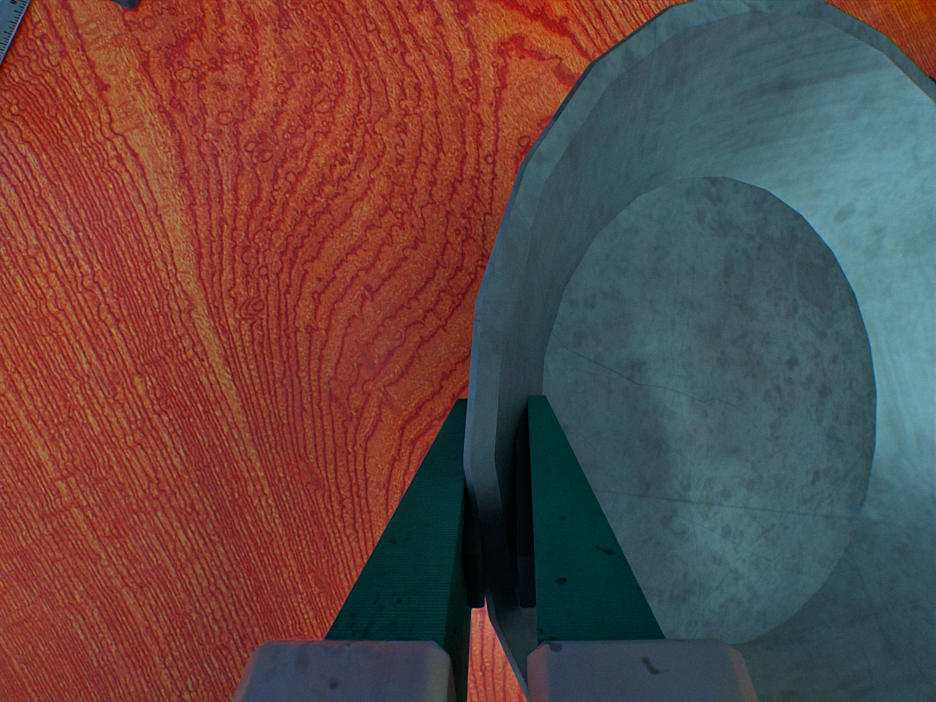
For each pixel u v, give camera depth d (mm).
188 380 313
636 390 118
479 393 76
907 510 144
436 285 324
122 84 323
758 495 132
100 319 313
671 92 104
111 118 321
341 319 320
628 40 89
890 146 131
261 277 319
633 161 110
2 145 316
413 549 66
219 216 320
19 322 310
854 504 146
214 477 310
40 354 309
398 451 316
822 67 118
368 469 315
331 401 316
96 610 301
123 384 311
